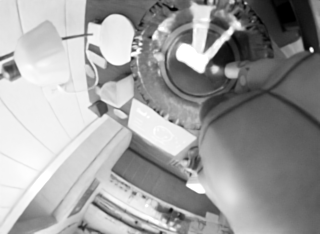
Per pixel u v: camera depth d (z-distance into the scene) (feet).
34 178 1.124
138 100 1.331
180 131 1.375
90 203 6.422
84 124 2.109
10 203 0.609
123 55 0.926
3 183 0.530
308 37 0.297
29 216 2.105
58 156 1.589
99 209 6.448
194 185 1.407
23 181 0.886
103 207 7.113
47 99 0.983
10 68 0.217
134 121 1.637
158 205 8.284
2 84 0.384
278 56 0.465
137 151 9.614
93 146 4.898
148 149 8.455
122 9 0.655
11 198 0.640
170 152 1.794
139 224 7.125
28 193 0.971
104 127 5.756
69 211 3.045
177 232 7.703
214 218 7.877
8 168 0.616
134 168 8.563
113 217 6.597
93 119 2.365
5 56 0.239
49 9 0.415
